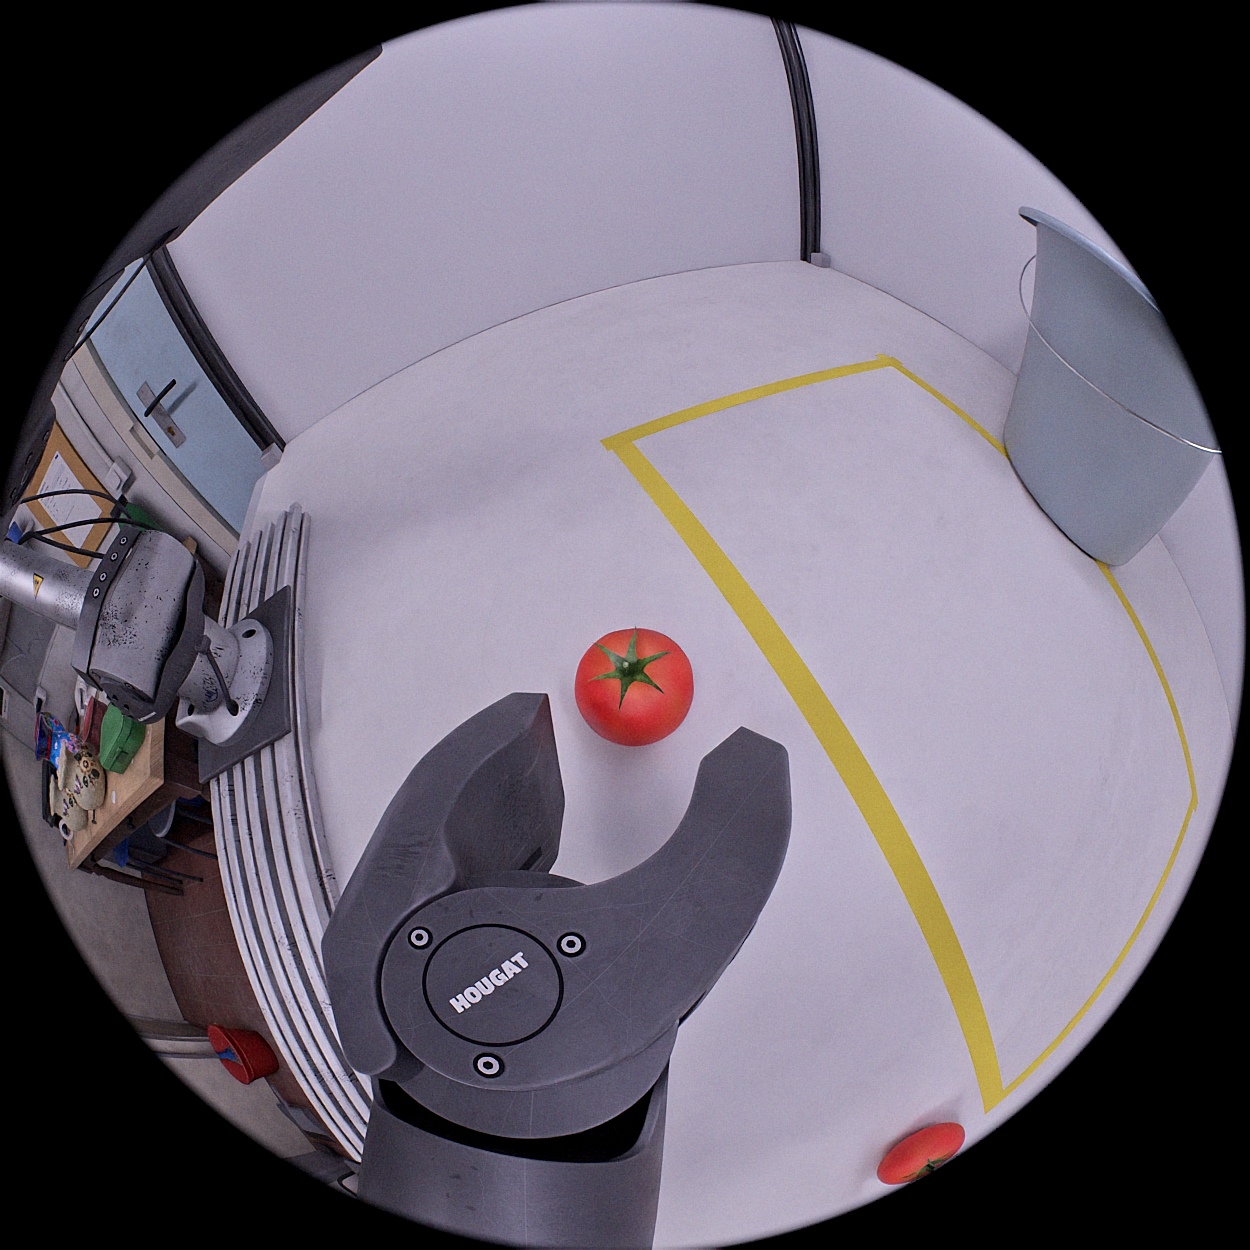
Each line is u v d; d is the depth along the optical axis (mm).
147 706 143
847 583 249
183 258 160
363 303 413
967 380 346
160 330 342
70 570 102
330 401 507
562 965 58
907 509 269
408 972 53
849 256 500
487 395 424
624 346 432
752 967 159
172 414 522
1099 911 92
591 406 376
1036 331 159
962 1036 96
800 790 199
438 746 110
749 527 280
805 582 254
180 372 466
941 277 365
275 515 411
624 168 373
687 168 389
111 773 429
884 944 149
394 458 398
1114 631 182
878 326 418
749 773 104
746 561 268
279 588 295
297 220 247
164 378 440
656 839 200
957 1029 101
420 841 80
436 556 314
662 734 196
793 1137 89
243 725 221
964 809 171
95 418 313
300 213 240
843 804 191
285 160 144
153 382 421
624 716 189
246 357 365
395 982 50
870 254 456
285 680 242
